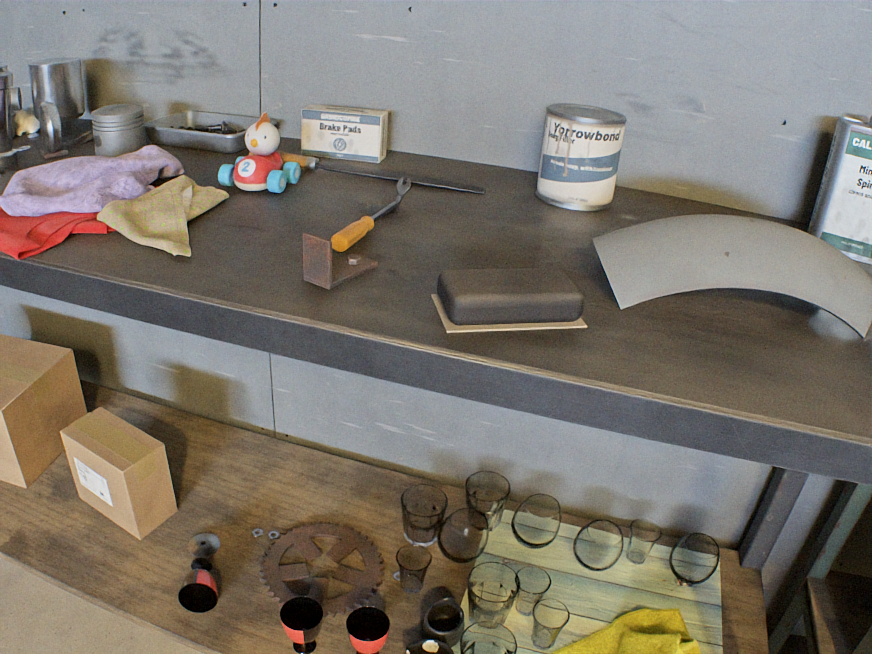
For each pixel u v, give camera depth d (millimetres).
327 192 891
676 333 606
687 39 891
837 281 619
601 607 1107
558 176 888
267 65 1102
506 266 712
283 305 603
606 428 538
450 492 1350
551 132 876
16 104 1076
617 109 970
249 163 854
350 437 1432
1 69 872
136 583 1076
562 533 1263
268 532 1216
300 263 685
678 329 614
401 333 573
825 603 1086
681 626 1069
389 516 1279
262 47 1089
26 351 1323
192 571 1049
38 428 1260
